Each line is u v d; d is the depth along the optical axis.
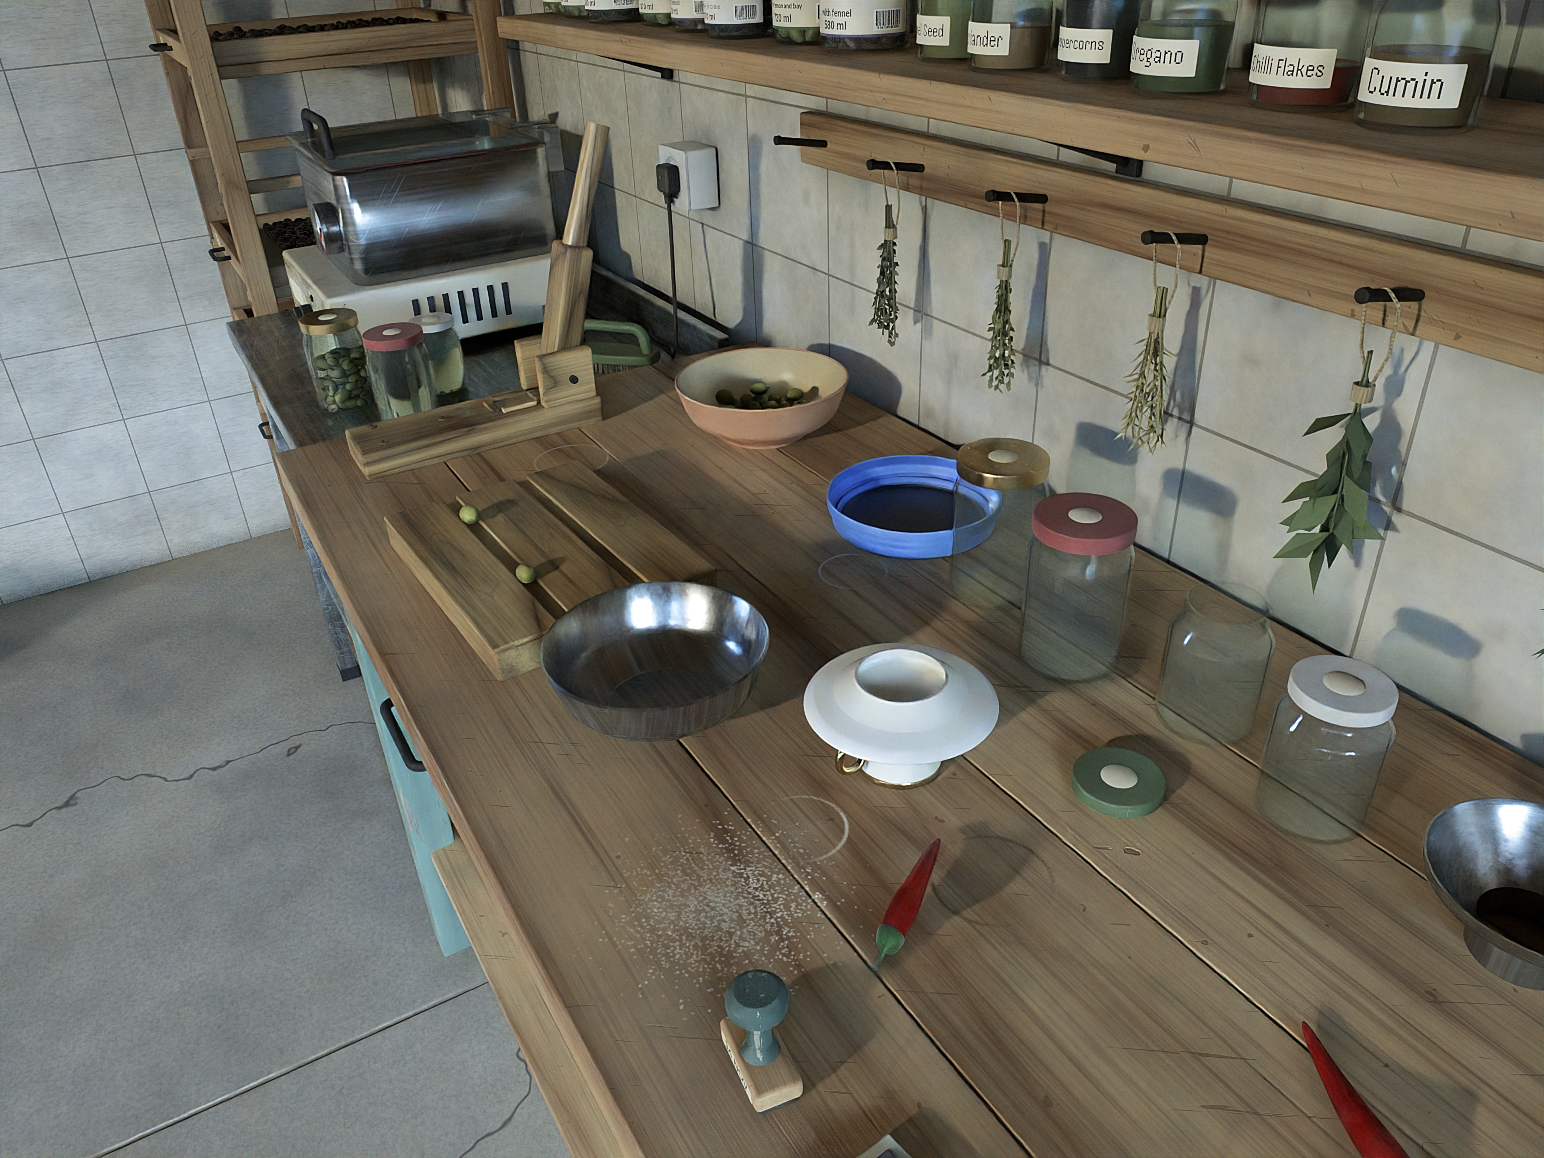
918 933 0.700
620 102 1.853
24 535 2.724
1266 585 0.994
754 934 0.705
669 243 1.849
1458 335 0.761
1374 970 0.662
